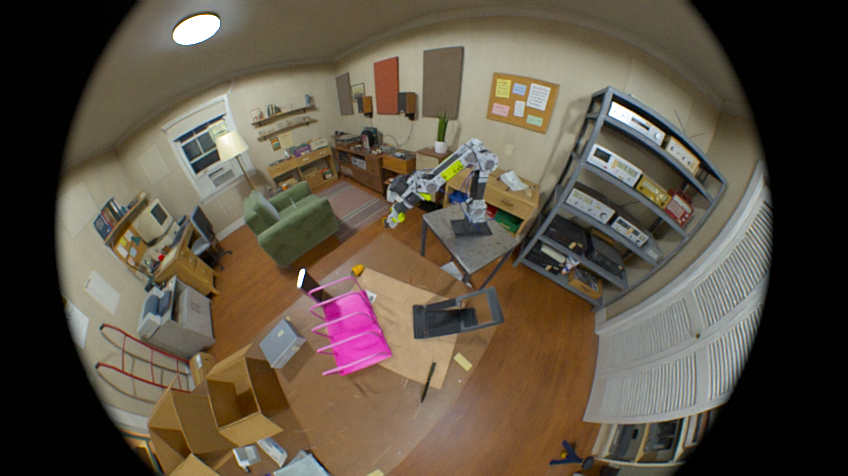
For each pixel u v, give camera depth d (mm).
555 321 1087
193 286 827
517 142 1276
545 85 801
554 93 794
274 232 1159
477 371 898
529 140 1187
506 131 1285
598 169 638
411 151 2066
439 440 542
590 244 985
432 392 321
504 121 1227
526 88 919
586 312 1071
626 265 868
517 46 723
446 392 319
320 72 1900
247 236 1868
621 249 918
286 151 2160
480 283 1463
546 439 373
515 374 833
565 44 475
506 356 951
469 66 1085
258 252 1659
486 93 1174
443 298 538
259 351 337
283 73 1471
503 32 695
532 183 1341
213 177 1357
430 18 873
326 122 2571
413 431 238
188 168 982
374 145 2410
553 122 948
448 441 531
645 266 604
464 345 420
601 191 913
